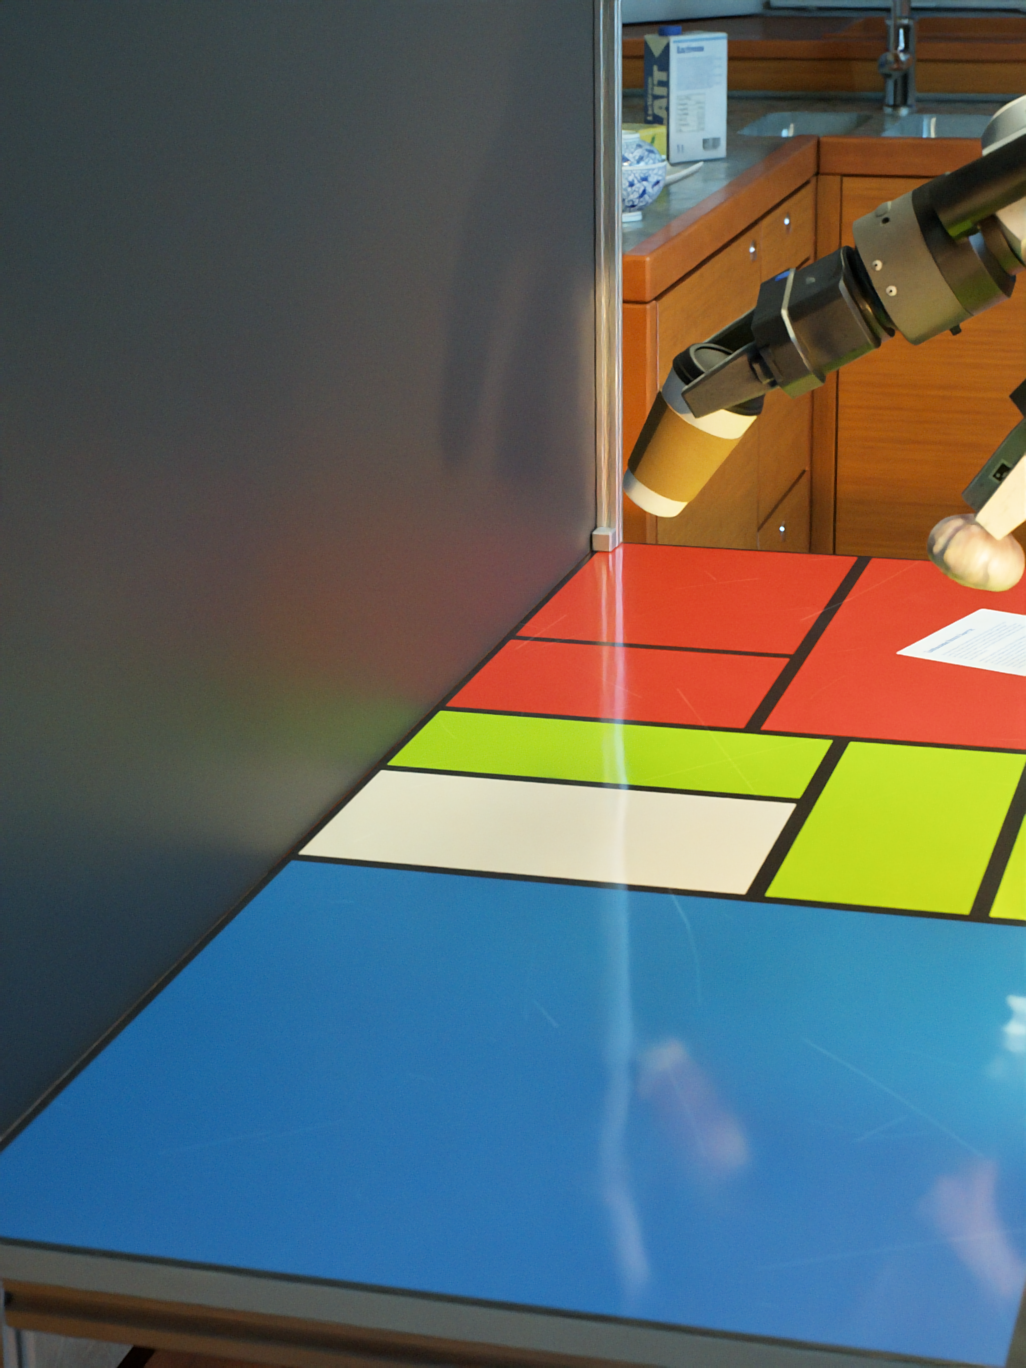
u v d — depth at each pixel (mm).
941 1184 1466
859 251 1855
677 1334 1335
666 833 1944
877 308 1870
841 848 1913
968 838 1927
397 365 2065
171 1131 1534
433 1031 1649
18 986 1535
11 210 1464
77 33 1524
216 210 1723
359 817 1981
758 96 4750
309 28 1850
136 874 1677
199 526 1731
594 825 1960
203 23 1685
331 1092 1576
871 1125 1530
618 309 2581
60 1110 1560
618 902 1829
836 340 1867
